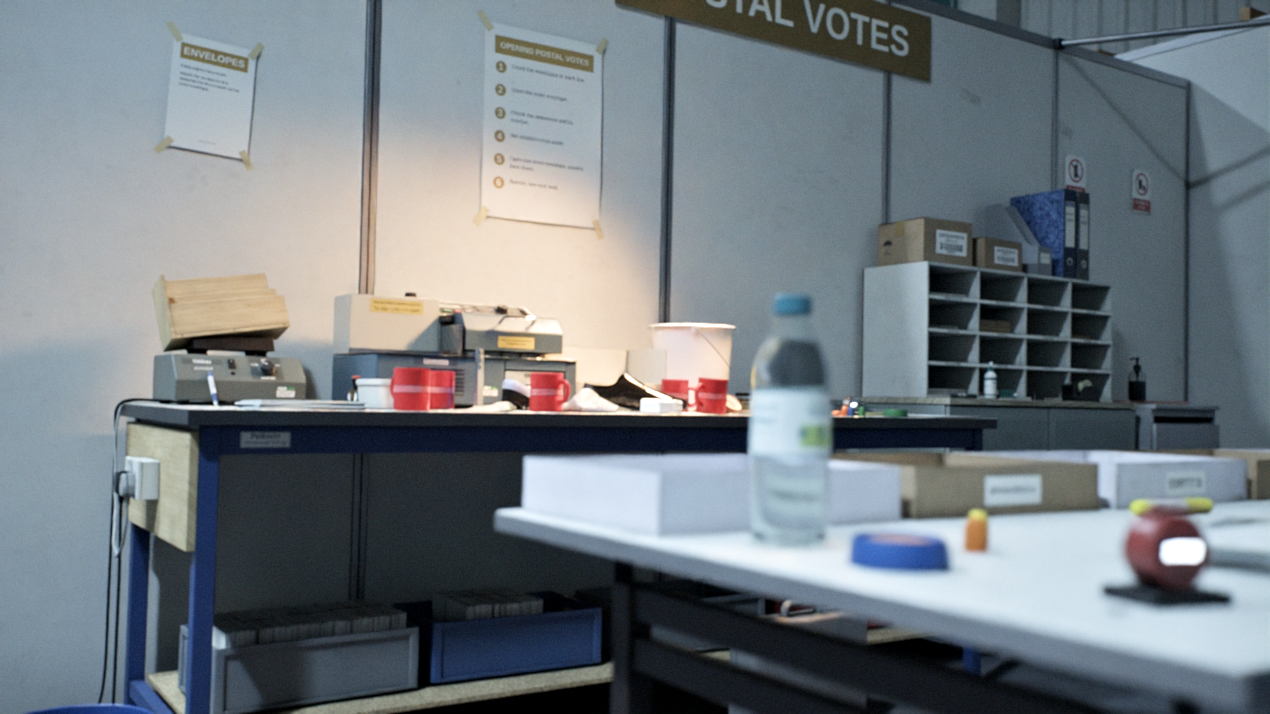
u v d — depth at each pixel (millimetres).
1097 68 5136
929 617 674
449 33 3363
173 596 2907
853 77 4285
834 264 4213
